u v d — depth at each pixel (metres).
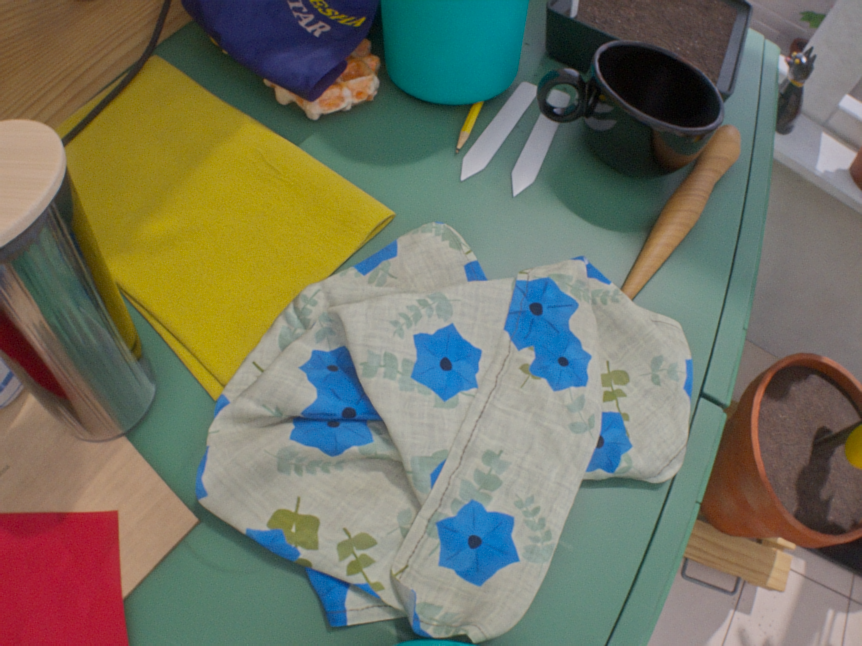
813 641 0.976
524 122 0.399
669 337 0.305
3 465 0.244
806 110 0.839
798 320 1.187
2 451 0.247
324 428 0.256
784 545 0.991
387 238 0.338
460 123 0.392
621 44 0.353
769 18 1.975
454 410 0.267
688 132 0.312
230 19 0.357
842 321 1.103
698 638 0.982
